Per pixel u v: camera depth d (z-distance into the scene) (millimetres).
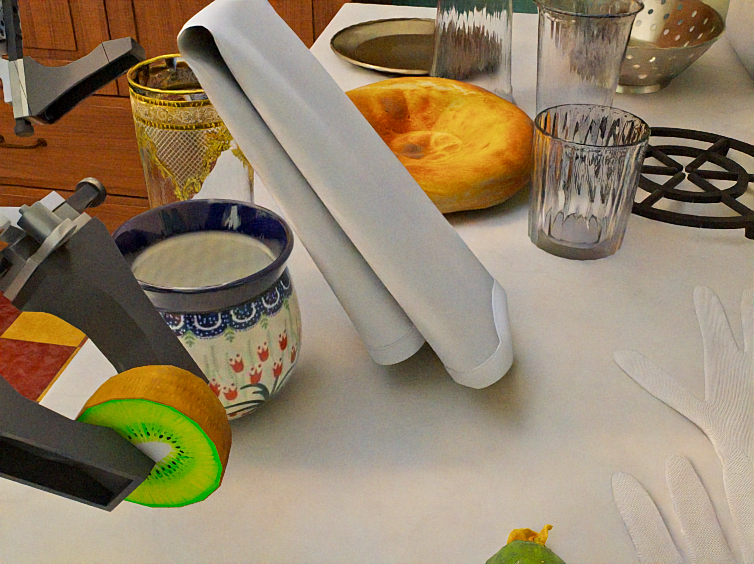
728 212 678
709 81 936
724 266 608
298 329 449
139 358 337
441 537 399
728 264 611
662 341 531
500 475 433
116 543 393
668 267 606
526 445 452
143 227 451
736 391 486
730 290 582
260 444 449
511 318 550
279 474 431
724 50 1030
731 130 820
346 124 457
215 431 301
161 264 470
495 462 441
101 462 286
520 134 688
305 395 483
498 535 401
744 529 401
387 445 450
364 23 1049
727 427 457
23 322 2074
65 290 333
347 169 406
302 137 395
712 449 451
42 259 323
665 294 576
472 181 641
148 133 481
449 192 634
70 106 606
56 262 326
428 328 437
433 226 481
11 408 276
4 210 335
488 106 741
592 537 401
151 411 293
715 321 544
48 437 279
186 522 404
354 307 448
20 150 1905
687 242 636
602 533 403
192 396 300
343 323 542
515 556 339
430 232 475
